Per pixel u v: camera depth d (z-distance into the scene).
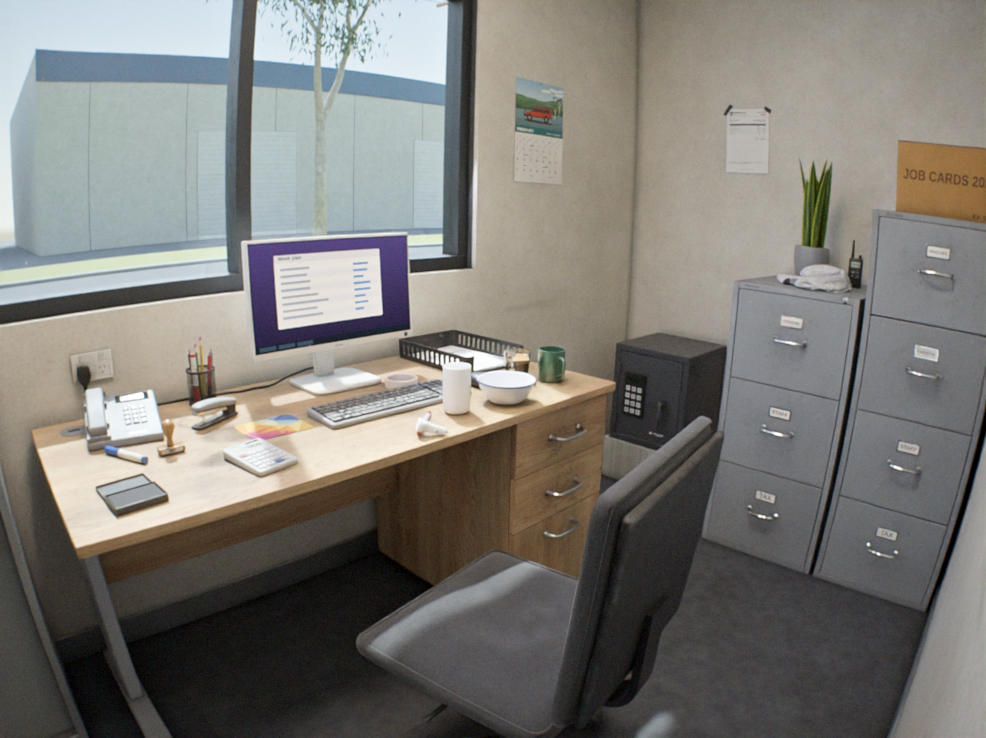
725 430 2.263
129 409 1.365
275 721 1.392
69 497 1.010
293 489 1.155
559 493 1.776
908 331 1.729
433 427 1.424
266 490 1.123
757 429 2.170
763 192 2.607
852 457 1.924
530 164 2.489
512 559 1.428
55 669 1.081
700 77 2.697
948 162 1.685
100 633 1.522
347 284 1.770
